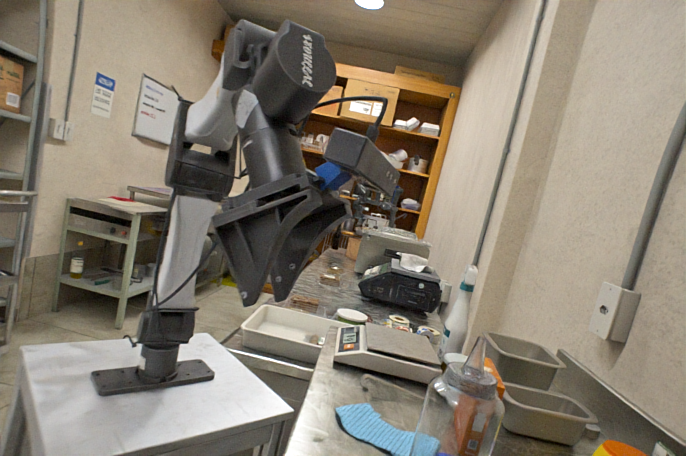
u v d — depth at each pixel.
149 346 0.688
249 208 0.347
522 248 1.546
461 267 2.391
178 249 0.628
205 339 0.930
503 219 1.555
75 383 0.647
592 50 1.323
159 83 3.443
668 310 0.756
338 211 0.410
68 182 2.705
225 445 0.635
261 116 0.380
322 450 0.571
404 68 4.133
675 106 0.879
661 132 0.895
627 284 0.859
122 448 0.529
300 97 0.336
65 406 0.585
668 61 0.947
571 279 1.135
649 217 0.840
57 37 2.353
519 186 1.537
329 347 0.958
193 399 0.682
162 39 3.353
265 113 0.381
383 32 4.000
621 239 0.945
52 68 2.363
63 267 2.833
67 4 2.377
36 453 0.537
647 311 0.806
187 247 0.631
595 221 1.078
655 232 0.836
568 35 1.466
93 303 3.123
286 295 0.420
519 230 1.553
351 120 4.162
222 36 4.410
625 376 0.824
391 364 0.856
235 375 0.795
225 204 0.368
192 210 0.615
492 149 2.331
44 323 2.605
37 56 2.330
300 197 0.332
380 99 0.350
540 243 1.397
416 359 0.859
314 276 2.501
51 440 0.515
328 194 0.372
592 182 1.139
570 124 1.368
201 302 3.705
